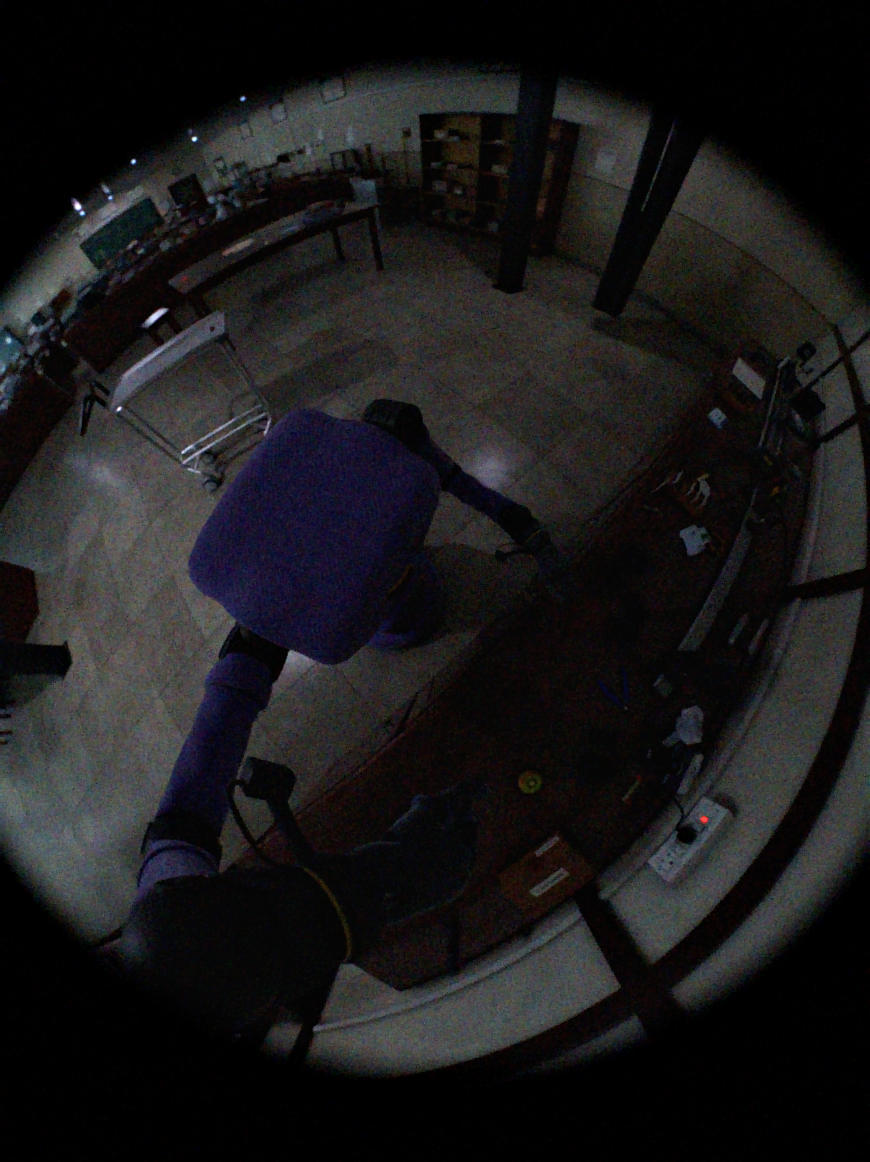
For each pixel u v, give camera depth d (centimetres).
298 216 175.9
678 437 79.9
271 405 193.8
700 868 33.0
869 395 46.3
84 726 133.5
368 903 9.2
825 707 33.3
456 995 34.0
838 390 72.8
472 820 16.9
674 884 33.3
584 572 69.4
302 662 148.2
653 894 35.7
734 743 51.2
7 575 131.8
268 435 44.6
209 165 307.9
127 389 92.3
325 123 166.8
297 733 138.7
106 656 148.3
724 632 64.0
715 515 72.7
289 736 138.2
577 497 167.9
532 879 45.0
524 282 234.9
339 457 43.9
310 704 142.7
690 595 67.0
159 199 315.4
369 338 209.5
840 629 39.6
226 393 201.8
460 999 32.3
